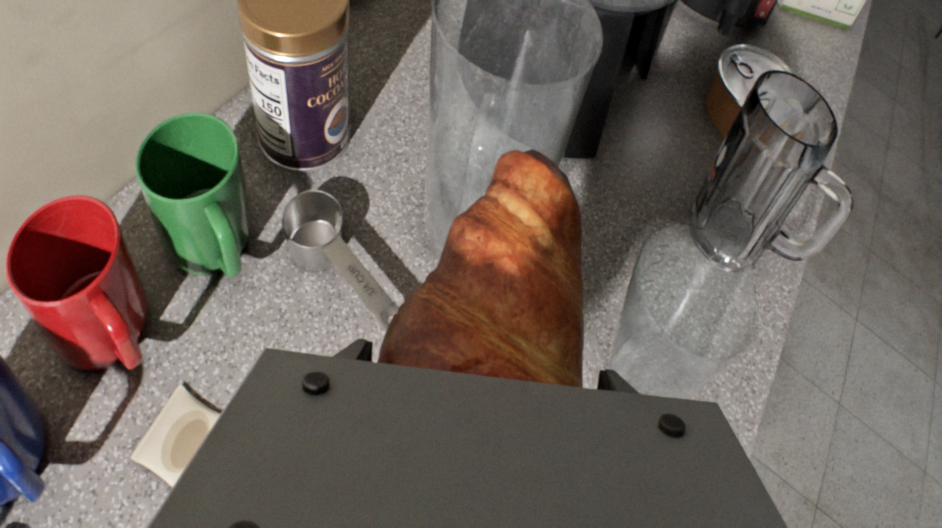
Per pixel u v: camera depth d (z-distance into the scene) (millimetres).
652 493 114
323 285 534
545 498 110
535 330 195
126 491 419
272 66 509
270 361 139
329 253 513
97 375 457
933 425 1702
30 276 425
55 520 399
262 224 555
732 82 719
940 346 1867
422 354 190
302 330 509
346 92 576
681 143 712
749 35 862
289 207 533
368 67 685
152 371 467
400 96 670
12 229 464
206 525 93
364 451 115
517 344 190
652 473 120
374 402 130
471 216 210
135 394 456
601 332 559
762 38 865
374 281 507
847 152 2290
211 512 96
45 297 446
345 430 120
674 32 828
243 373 481
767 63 754
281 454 111
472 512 105
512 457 120
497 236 202
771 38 870
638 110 728
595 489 114
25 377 445
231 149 502
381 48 705
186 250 484
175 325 490
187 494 99
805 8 914
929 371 1805
